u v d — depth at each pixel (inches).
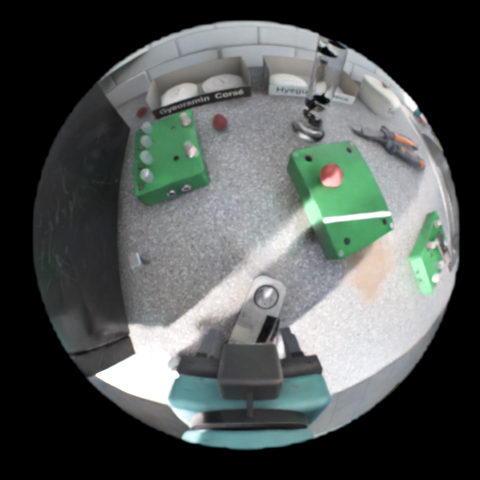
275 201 9.68
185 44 7.22
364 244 7.06
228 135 10.42
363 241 7.08
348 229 7.16
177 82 10.66
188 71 9.79
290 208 9.60
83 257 5.98
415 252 8.23
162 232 9.64
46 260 3.28
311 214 8.12
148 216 9.82
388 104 8.53
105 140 7.51
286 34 6.73
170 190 9.08
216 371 4.10
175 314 8.96
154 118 11.05
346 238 7.02
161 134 9.06
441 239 6.60
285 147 10.17
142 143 8.38
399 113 10.95
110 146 8.15
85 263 6.06
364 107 10.80
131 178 10.28
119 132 8.89
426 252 7.45
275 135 10.32
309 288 8.95
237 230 9.52
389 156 9.99
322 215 7.24
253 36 7.42
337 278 8.96
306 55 9.55
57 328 2.57
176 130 9.04
